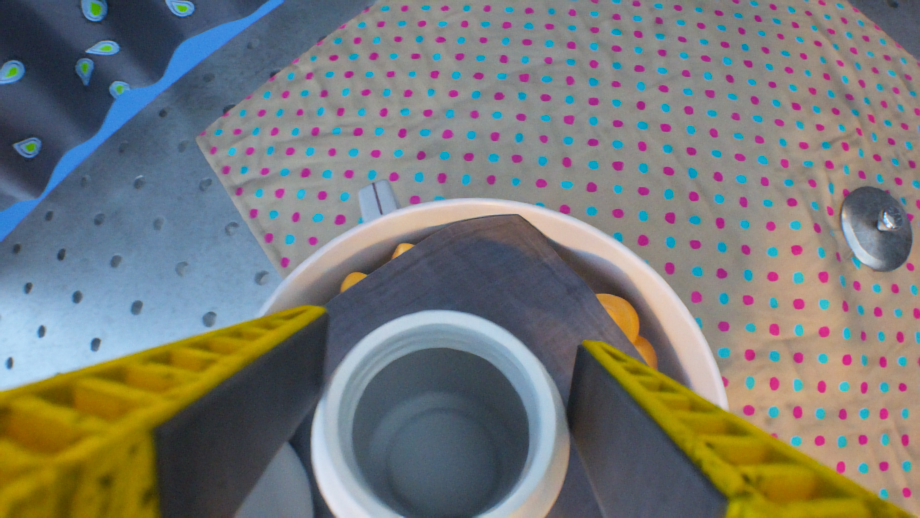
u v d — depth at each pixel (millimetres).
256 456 66
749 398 312
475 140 393
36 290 404
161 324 378
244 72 445
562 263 288
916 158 346
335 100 420
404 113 408
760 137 368
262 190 402
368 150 401
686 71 393
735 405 312
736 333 327
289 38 451
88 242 411
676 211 358
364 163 398
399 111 409
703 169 365
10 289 409
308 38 447
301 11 467
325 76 430
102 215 424
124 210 416
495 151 388
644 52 402
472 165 387
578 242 278
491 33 424
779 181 354
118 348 376
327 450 76
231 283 381
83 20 361
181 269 398
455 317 85
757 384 314
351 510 86
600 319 258
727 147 368
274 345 73
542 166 380
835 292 314
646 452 58
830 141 354
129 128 444
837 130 356
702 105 382
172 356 61
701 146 371
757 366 318
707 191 360
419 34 432
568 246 293
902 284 318
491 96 404
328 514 257
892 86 368
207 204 406
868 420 294
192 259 392
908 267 321
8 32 324
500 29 424
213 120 432
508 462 154
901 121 357
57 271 407
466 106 404
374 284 279
